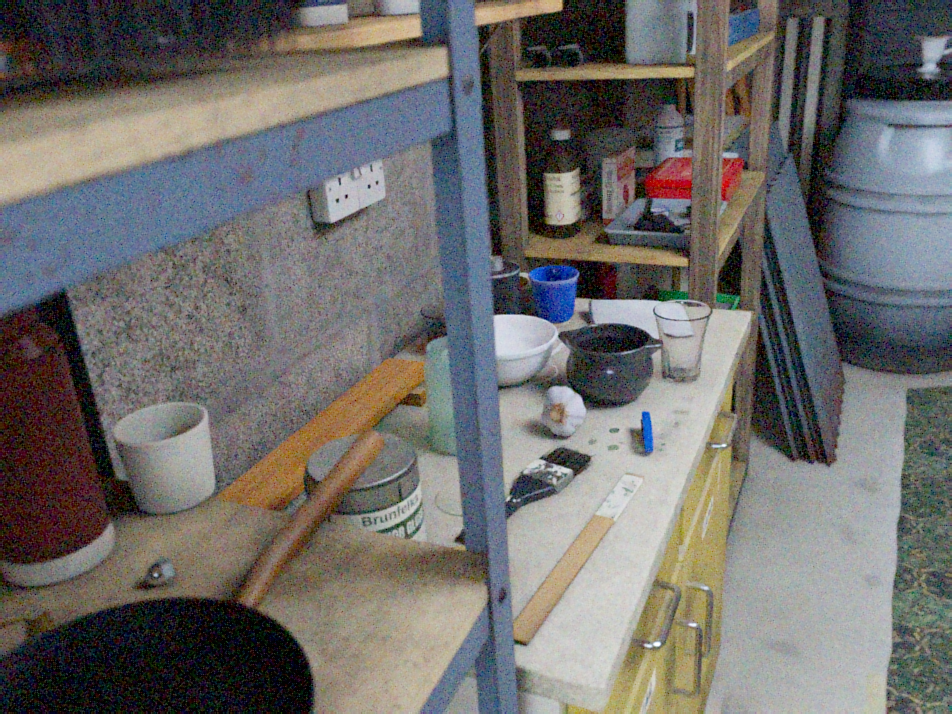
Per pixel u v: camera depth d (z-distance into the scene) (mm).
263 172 346
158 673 553
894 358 2965
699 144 1453
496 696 710
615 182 1732
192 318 953
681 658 1251
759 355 3218
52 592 646
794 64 3623
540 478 985
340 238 1206
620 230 1703
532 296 1487
